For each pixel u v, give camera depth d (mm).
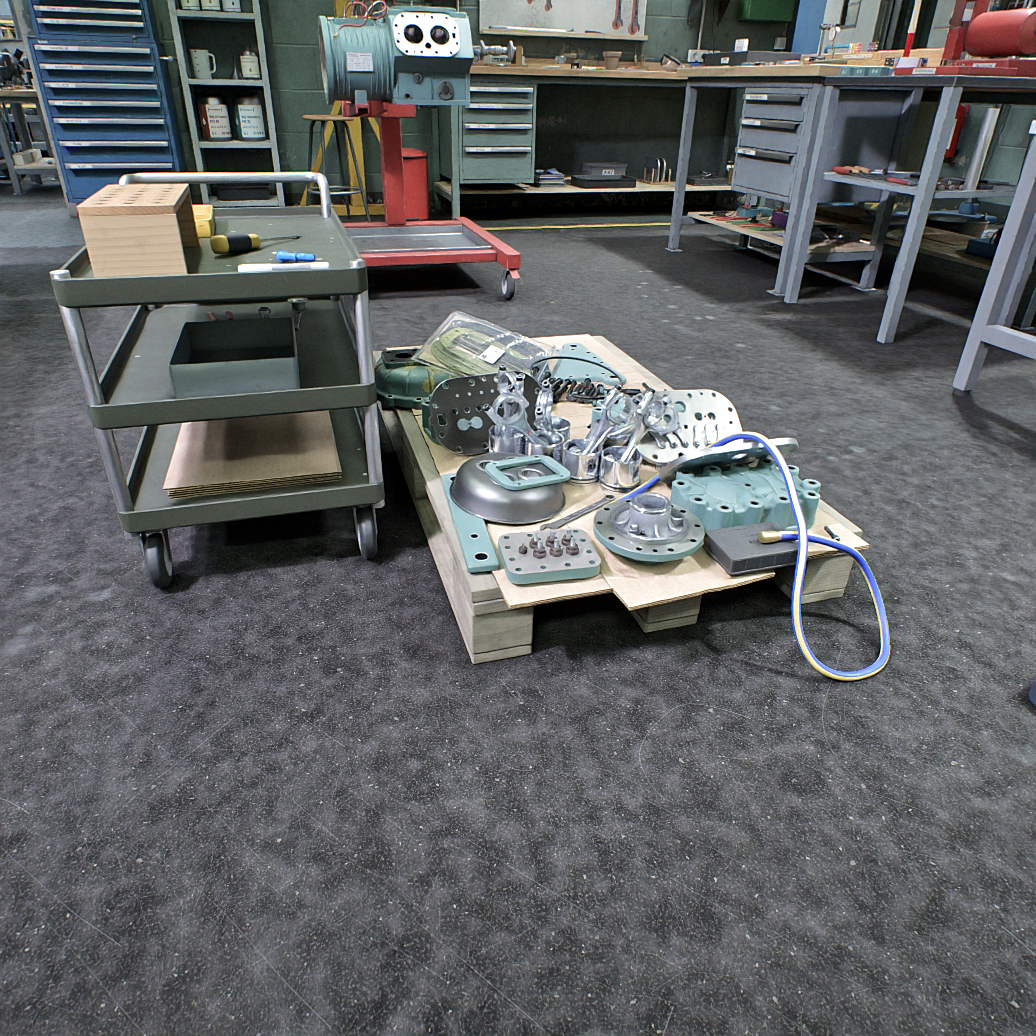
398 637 1243
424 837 914
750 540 1174
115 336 2650
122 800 952
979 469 1850
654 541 1134
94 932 804
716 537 1178
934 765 1029
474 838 914
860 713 1112
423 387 1720
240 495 1345
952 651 1241
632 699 1128
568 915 832
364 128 5083
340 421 1647
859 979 778
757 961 792
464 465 1335
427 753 1029
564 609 1319
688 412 1520
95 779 979
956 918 838
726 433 1524
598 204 5795
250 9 4592
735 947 804
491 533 1249
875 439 1997
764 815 952
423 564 1433
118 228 1113
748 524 1233
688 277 3678
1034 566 1471
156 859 881
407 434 1611
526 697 1127
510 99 4608
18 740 1034
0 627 1244
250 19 4391
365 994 755
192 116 4516
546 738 1057
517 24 5029
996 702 1138
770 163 3331
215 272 1207
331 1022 732
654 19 5274
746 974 780
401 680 1153
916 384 2384
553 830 926
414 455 1527
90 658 1182
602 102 5442
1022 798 983
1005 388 2369
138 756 1014
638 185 5363
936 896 860
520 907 839
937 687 1165
